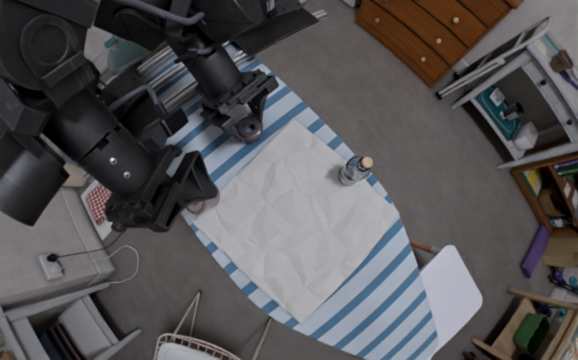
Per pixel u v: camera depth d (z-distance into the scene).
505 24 0.836
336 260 0.347
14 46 0.053
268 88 0.260
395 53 1.411
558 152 0.761
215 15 0.170
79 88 0.100
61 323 0.840
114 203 0.173
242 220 0.357
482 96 1.160
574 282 0.827
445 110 1.348
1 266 0.461
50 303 0.646
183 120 0.243
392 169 1.262
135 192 0.169
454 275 0.724
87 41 1.100
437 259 0.732
